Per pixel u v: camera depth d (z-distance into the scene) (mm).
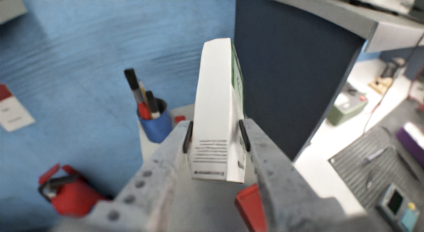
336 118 403
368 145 368
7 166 350
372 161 334
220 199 308
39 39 225
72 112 360
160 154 76
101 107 390
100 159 511
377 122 425
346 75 167
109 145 486
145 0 274
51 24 221
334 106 401
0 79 220
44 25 215
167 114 371
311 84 219
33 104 294
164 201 52
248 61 368
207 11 336
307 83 226
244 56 378
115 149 508
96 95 363
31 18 195
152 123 348
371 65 721
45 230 745
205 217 284
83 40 272
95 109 386
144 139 410
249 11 301
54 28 229
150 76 393
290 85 263
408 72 633
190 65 415
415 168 296
